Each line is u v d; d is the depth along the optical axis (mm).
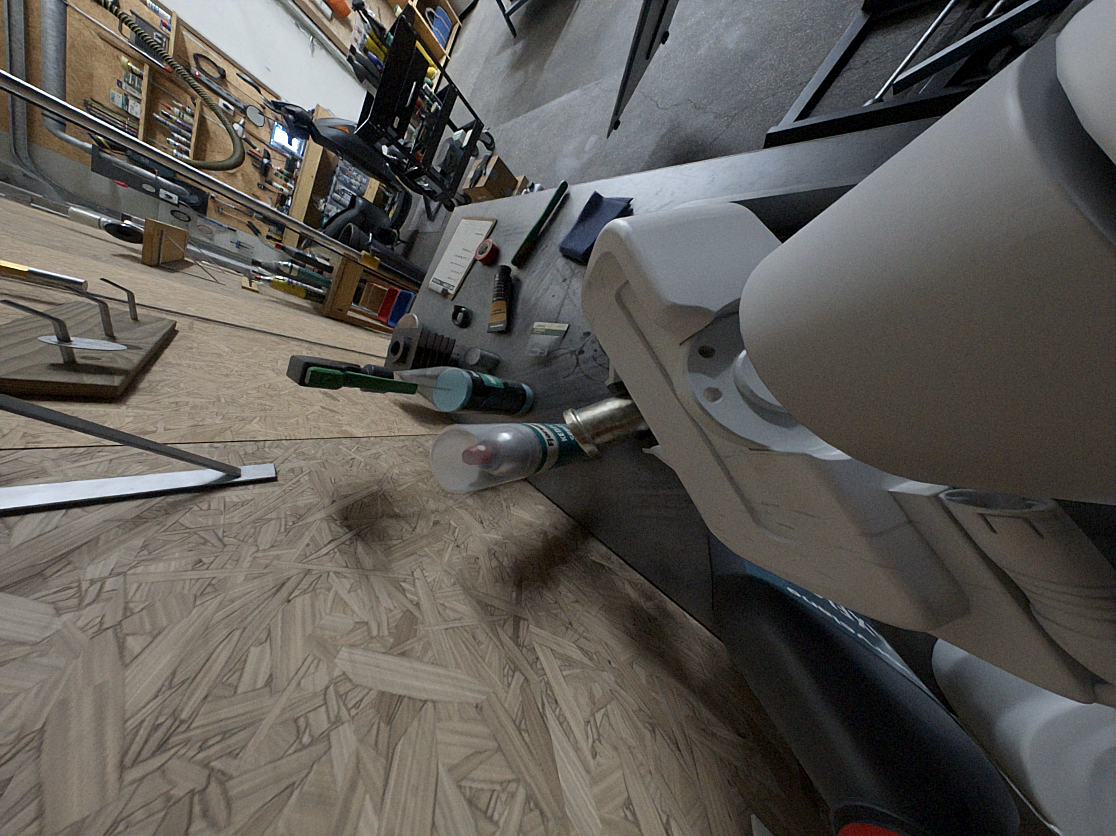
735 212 77
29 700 84
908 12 786
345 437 299
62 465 155
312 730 98
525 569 211
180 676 99
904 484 58
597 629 184
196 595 122
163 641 105
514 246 442
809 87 882
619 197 317
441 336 423
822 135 847
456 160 2061
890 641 165
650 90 1292
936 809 63
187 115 2202
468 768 103
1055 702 109
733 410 68
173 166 441
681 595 235
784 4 987
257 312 755
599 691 147
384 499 228
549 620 177
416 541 198
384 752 100
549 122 1725
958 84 711
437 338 430
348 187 2918
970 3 716
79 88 1923
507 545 230
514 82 2040
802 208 196
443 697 120
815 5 928
